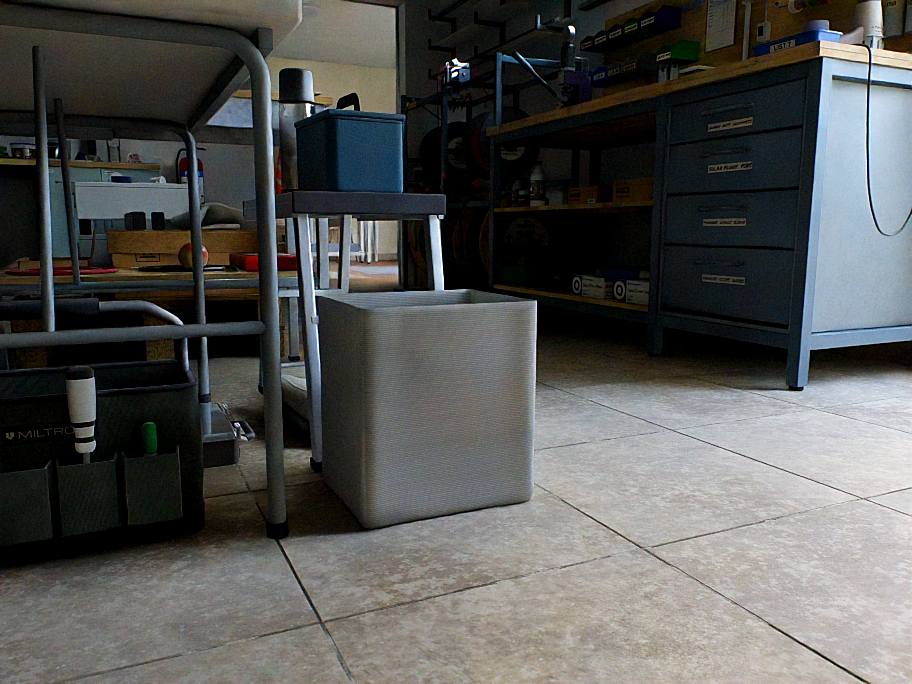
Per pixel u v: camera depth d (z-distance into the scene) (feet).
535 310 3.678
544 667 2.385
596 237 12.209
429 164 15.238
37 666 2.384
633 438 5.001
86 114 5.351
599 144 11.841
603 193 9.281
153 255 7.518
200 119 5.006
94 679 2.316
